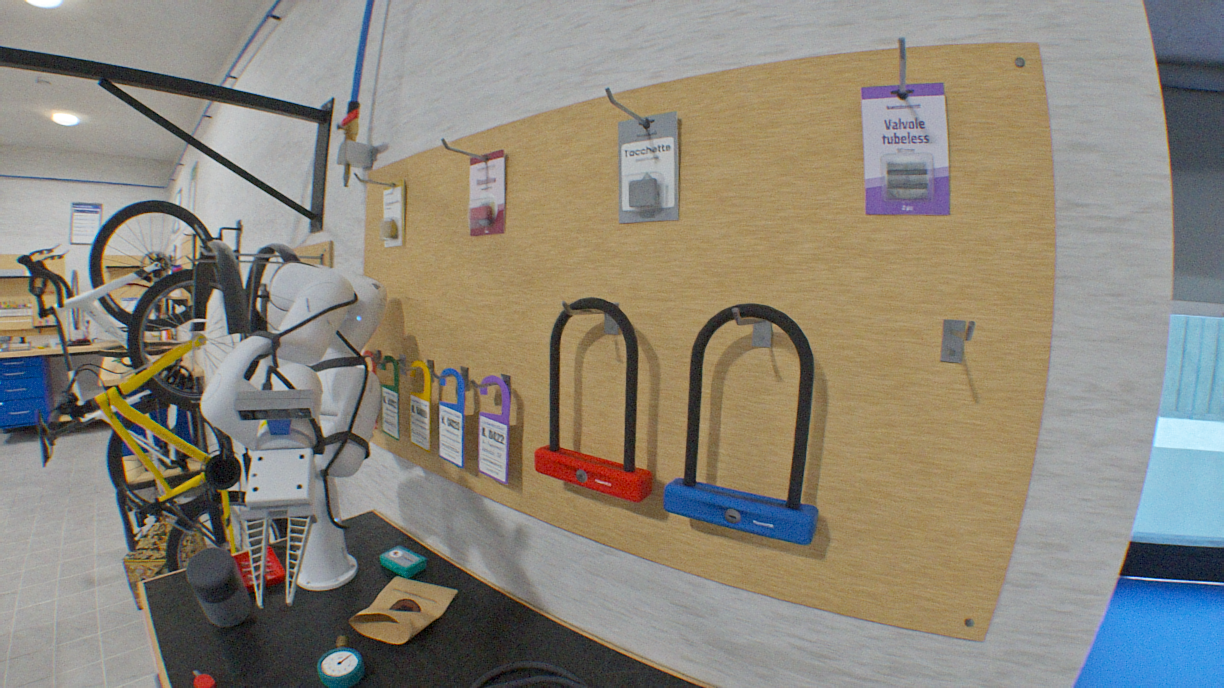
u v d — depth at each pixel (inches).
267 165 56.08
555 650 23.89
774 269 18.98
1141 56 10.39
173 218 137.89
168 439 44.66
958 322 15.10
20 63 16.65
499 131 27.30
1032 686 13.26
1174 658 13.48
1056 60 12.36
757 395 19.67
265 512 14.73
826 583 18.17
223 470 50.20
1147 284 11.38
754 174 19.14
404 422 34.86
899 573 16.47
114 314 58.53
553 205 25.17
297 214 48.07
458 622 25.50
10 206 91.80
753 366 19.71
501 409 28.31
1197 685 11.13
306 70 47.95
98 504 74.58
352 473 26.82
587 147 23.74
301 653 19.95
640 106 21.89
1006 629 14.20
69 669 32.09
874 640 17.34
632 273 22.69
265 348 20.79
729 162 19.70
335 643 21.48
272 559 28.13
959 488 15.24
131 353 40.47
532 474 27.23
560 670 21.85
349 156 34.87
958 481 15.27
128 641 42.19
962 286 15.02
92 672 33.84
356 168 38.90
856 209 16.99
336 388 27.67
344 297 26.88
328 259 41.75
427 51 32.41
